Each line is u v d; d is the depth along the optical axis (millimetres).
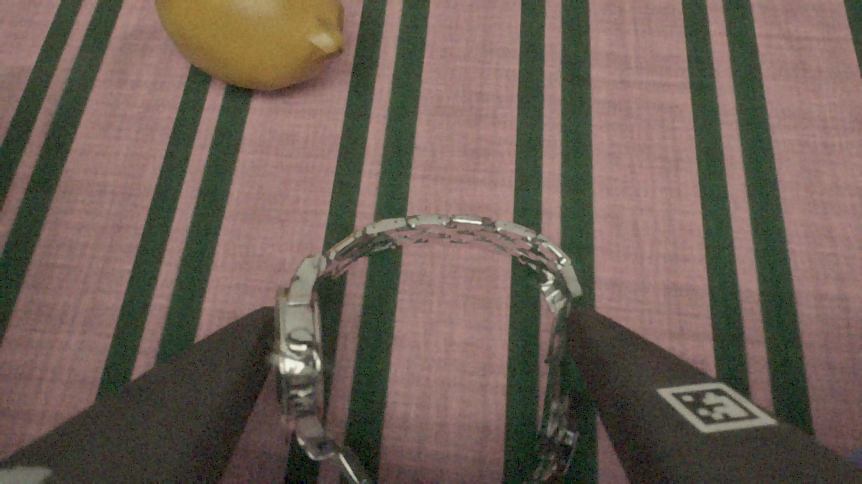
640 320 174
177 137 203
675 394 114
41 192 196
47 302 182
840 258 179
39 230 191
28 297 183
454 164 195
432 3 221
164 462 96
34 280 185
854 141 194
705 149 194
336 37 173
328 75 210
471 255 183
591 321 148
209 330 177
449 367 171
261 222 190
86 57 217
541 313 176
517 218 187
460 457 161
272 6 167
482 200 190
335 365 172
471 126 200
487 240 175
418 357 172
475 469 160
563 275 163
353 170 196
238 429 123
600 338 139
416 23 218
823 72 204
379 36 216
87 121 206
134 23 222
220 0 167
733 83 204
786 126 197
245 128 203
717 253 181
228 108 206
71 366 174
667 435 103
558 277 170
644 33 213
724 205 187
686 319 173
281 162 198
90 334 178
